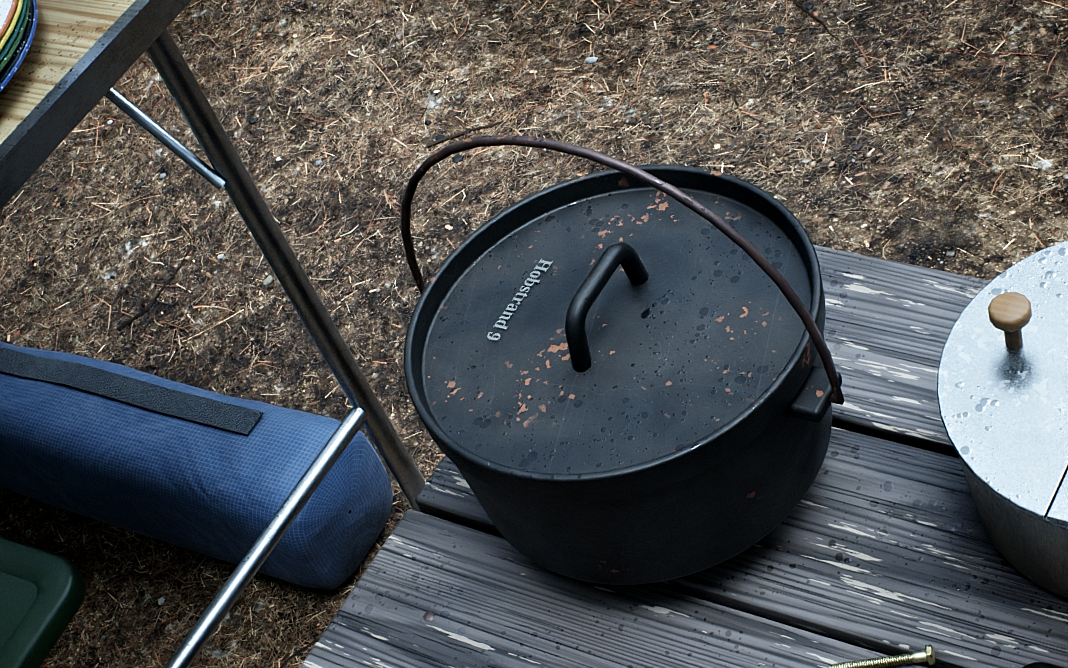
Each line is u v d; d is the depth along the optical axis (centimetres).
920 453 111.4
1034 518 96.3
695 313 104.4
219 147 143.3
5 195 115.7
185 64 138.9
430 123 221.8
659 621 108.3
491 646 110.3
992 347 103.4
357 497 175.0
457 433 103.7
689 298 105.3
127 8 122.9
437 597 113.8
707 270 106.6
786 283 95.2
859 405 115.2
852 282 122.3
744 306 104.1
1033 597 102.5
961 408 101.1
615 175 113.0
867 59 208.8
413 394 104.7
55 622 181.7
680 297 105.5
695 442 97.0
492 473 99.8
